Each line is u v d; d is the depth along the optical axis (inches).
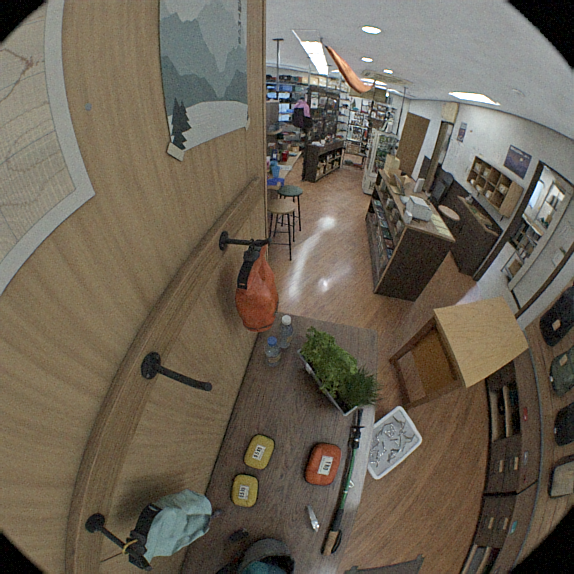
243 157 16.43
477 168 71.40
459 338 36.29
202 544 13.63
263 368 34.24
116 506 5.19
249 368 34.18
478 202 82.66
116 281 7.11
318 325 39.75
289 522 17.51
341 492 20.45
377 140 111.55
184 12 3.24
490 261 76.06
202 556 11.87
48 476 2.28
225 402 25.33
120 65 3.17
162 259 9.93
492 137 56.60
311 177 150.45
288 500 20.08
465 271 90.31
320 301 79.59
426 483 34.18
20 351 2.86
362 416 28.41
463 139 86.28
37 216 3.10
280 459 24.52
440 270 92.69
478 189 73.52
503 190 53.44
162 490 10.28
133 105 4.88
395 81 93.56
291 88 131.56
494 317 39.18
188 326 13.82
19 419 2.17
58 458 3.20
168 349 10.44
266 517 18.11
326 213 122.01
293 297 80.74
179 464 13.42
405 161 84.21
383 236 81.79
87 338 5.80
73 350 5.10
